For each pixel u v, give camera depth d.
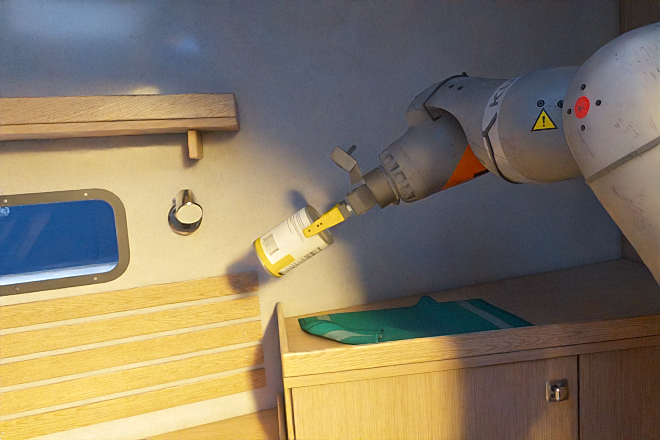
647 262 0.438
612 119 0.408
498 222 1.413
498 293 1.291
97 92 1.035
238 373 1.177
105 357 1.071
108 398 1.086
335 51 1.208
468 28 1.333
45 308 1.024
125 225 1.067
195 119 0.962
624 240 1.572
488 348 0.904
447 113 0.785
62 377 1.051
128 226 1.075
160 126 0.941
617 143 0.408
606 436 0.957
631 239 0.440
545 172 0.611
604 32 1.499
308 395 0.883
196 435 1.110
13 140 0.983
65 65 1.011
